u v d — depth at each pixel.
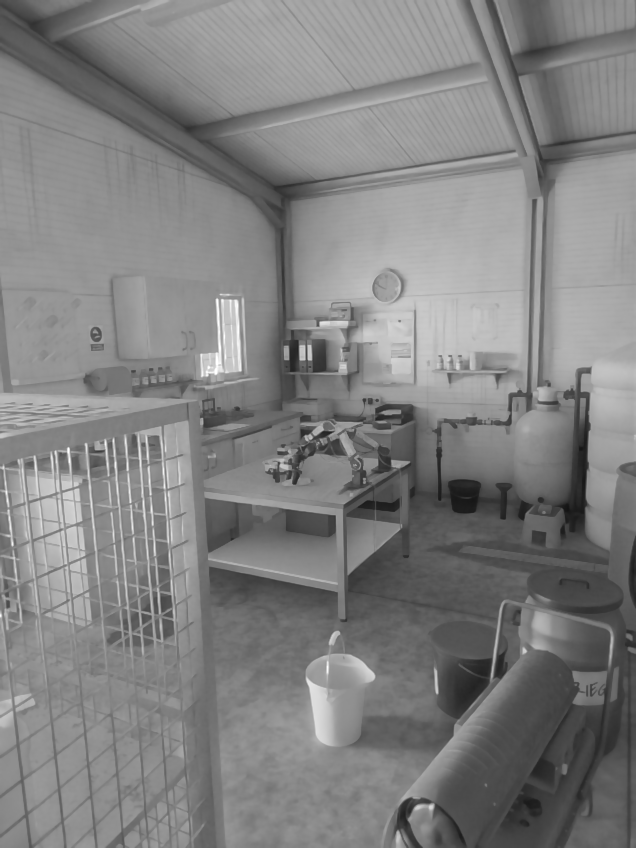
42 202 3.700
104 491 3.489
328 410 6.042
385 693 2.764
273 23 3.470
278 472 3.797
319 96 4.264
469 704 2.529
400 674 2.910
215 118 4.649
